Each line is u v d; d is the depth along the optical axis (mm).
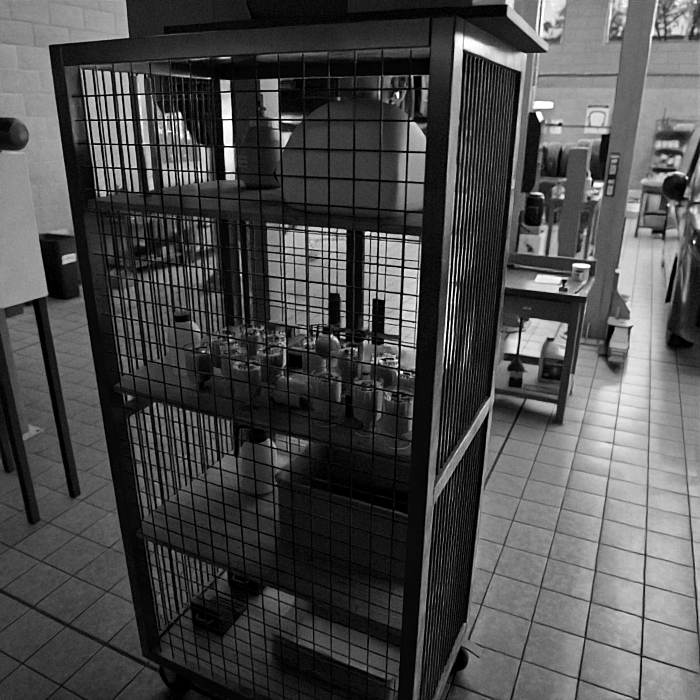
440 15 946
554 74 12361
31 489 2719
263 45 1051
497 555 2604
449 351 1231
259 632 1948
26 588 2380
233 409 1377
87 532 2718
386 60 1489
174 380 1579
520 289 3550
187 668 1795
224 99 1758
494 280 1515
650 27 4275
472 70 1066
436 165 988
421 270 1059
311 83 3672
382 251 8609
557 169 9938
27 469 2683
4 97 5729
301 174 1168
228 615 1937
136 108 1228
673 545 2661
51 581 2421
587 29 11871
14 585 2394
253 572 1562
